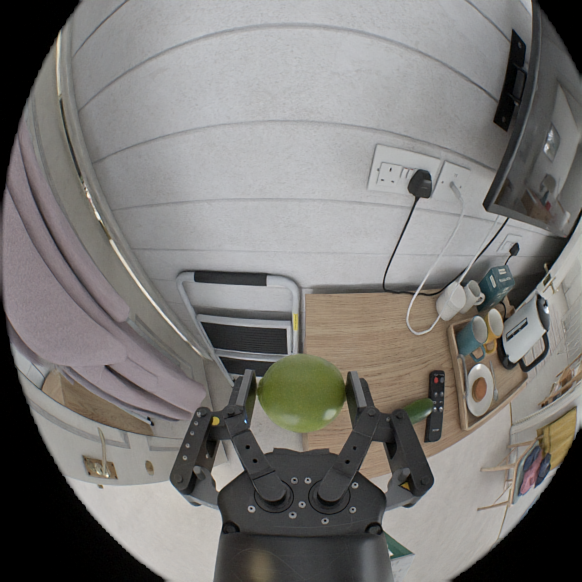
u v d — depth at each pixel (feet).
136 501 1.373
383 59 0.785
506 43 0.437
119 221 1.387
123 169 1.062
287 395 0.433
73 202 0.848
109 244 1.479
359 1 0.581
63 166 0.645
